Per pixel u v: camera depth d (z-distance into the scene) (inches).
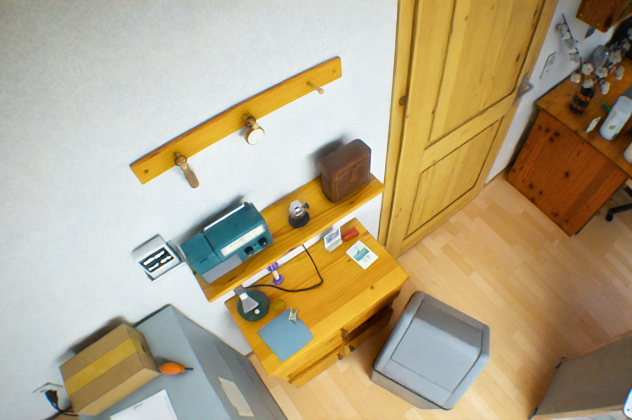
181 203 34.05
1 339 29.93
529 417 61.94
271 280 53.98
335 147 42.63
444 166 64.62
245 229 35.24
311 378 70.05
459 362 43.90
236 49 26.03
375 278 52.52
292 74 31.06
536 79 66.64
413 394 52.74
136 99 23.94
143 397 37.20
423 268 85.42
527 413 63.81
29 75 17.92
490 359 71.53
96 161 25.21
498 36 44.25
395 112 43.80
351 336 65.36
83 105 21.65
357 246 55.62
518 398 65.90
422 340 45.96
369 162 39.88
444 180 69.76
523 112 75.29
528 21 46.12
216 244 34.61
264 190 40.44
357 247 55.53
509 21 43.15
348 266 54.03
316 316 50.26
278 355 47.61
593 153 66.70
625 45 56.22
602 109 70.27
